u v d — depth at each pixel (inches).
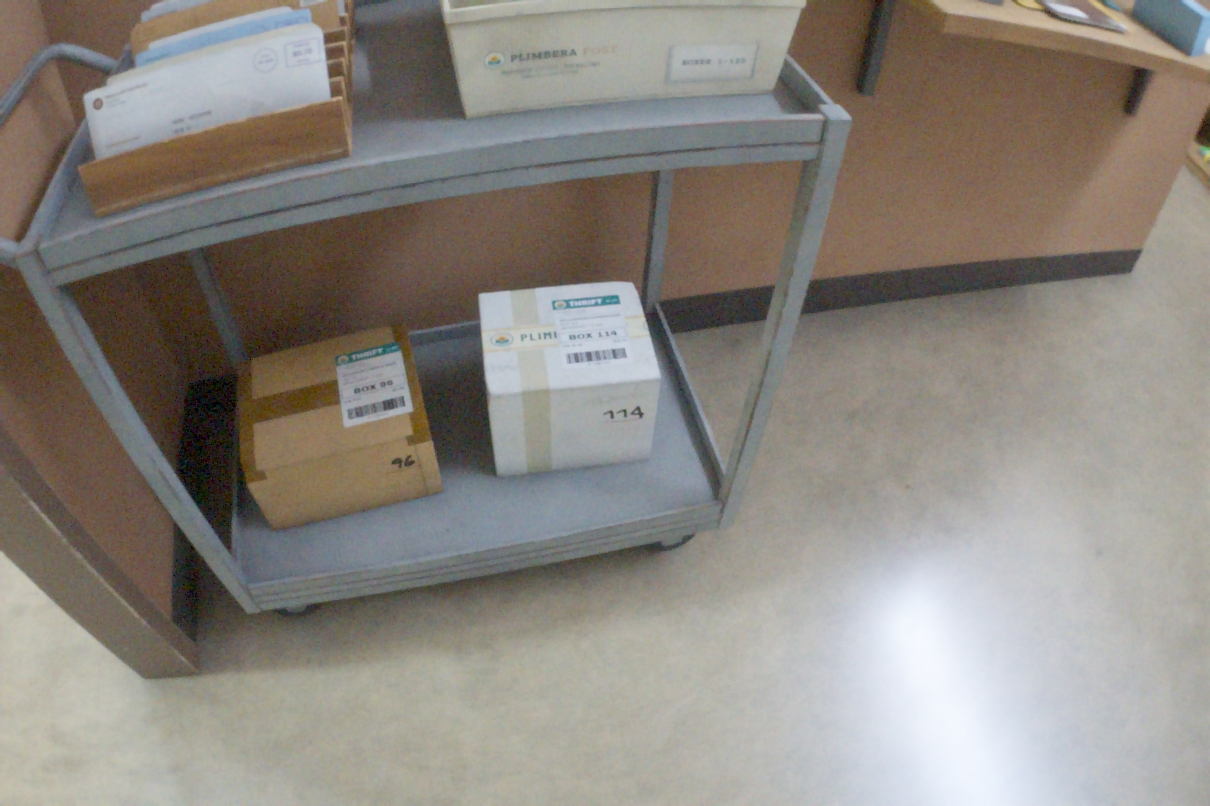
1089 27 33.80
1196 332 69.41
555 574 51.82
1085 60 49.57
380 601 50.12
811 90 27.37
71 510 33.36
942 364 64.30
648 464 48.83
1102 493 55.84
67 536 31.63
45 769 39.53
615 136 24.71
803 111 28.04
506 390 42.07
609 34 25.06
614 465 48.74
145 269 46.99
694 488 47.80
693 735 44.98
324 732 44.19
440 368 53.33
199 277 44.13
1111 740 42.40
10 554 31.01
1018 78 50.52
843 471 57.23
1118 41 33.35
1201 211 87.03
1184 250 79.57
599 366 43.26
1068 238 67.63
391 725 44.83
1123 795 39.52
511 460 46.81
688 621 49.82
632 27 24.98
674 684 47.11
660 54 26.22
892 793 41.97
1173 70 34.74
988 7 32.33
